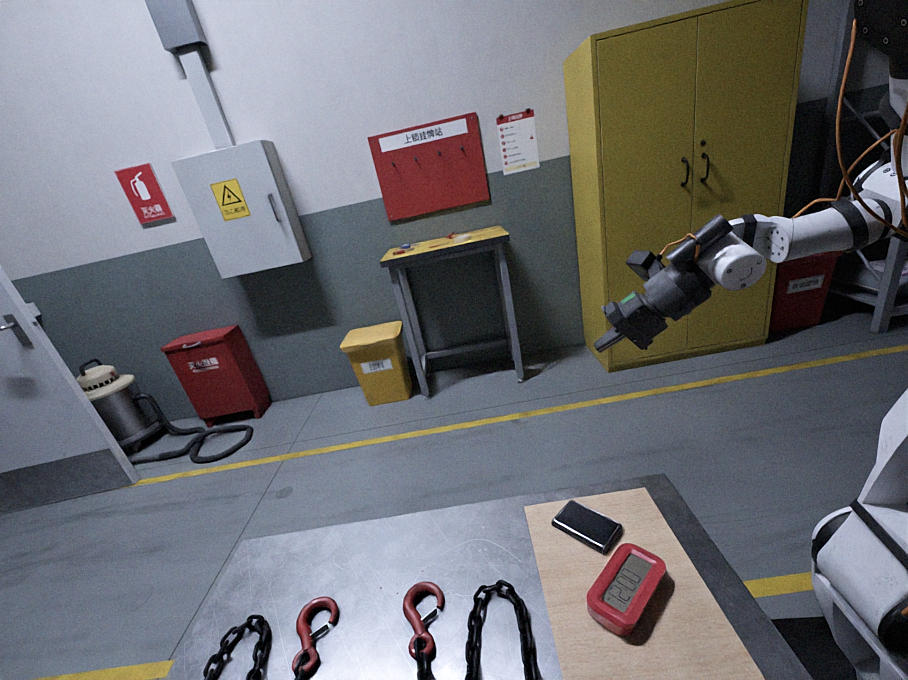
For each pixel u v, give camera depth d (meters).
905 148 0.563
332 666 0.602
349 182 2.373
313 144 2.292
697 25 1.711
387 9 2.046
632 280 2.149
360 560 0.765
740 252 0.615
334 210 2.435
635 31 1.714
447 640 0.601
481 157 2.308
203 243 2.510
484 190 2.379
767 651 0.510
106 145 2.289
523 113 2.233
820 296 2.307
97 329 2.738
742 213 2.014
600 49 1.738
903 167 0.580
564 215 2.452
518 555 0.706
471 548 0.739
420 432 2.223
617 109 1.829
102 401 2.530
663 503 0.742
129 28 2.073
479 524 0.785
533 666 0.531
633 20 2.069
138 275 2.589
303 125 2.253
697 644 0.531
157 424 2.790
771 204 1.997
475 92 2.193
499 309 2.693
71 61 2.129
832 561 0.582
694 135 1.874
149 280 2.603
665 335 2.278
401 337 2.568
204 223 2.303
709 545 0.651
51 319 2.707
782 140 1.883
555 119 2.247
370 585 0.712
